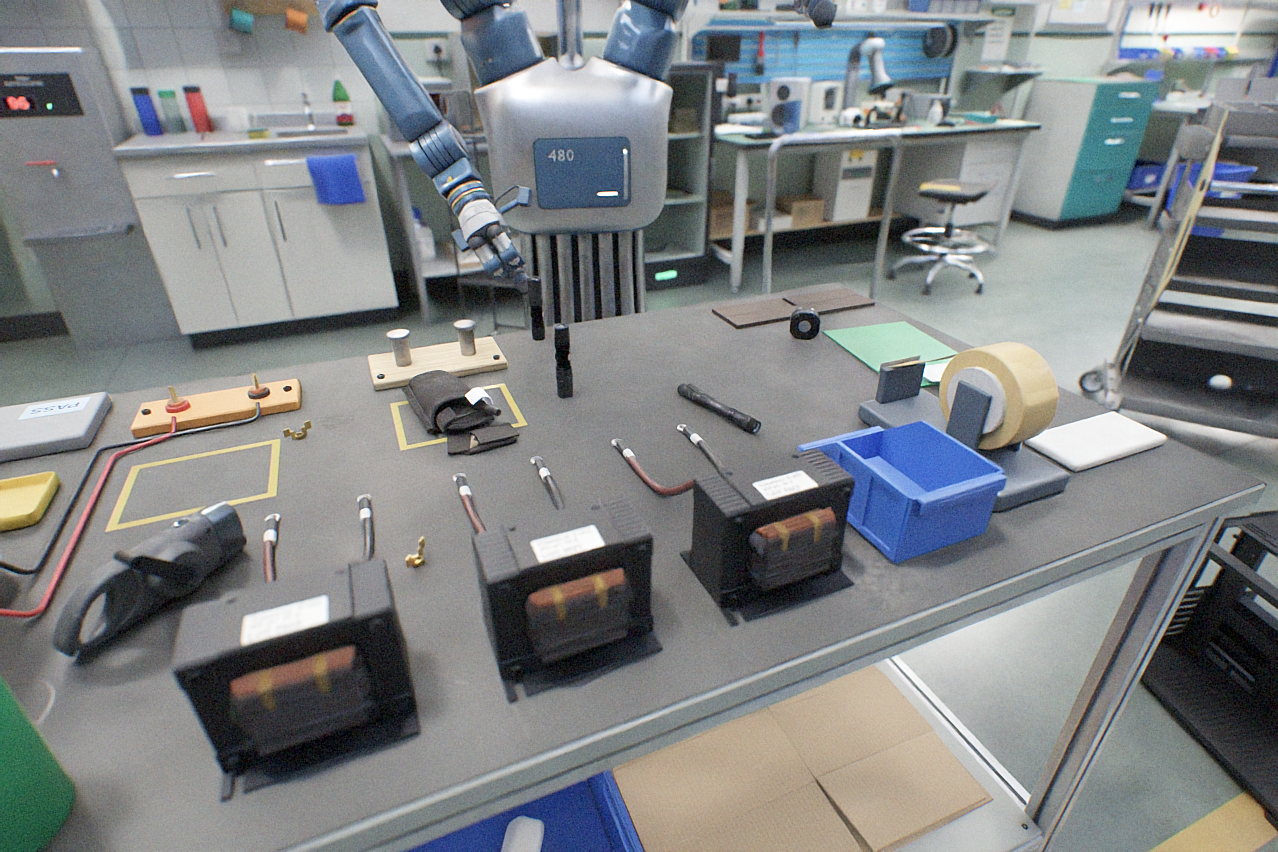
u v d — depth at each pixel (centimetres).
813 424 82.0
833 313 114.8
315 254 299.3
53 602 56.5
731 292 367.6
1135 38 493.3
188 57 290.5
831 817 101.9
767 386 90.9
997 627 158.9
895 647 59.0
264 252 291.2
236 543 60.5
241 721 41.1
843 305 116.2
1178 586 78.3
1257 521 134.0
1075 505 67.7
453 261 327.5
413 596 56.9
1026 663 149.7
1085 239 461.0
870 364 96.2
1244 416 221.2
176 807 41.4
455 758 44.1
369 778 43.0
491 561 46.3
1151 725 136.1
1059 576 61.9
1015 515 66.3
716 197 407.5
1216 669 145.2
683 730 52.0
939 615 56.5
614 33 129.8
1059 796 98.4
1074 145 453.7
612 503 52.0
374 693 44.5
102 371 282.7
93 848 39.3
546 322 148.3
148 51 284.5
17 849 37.9
